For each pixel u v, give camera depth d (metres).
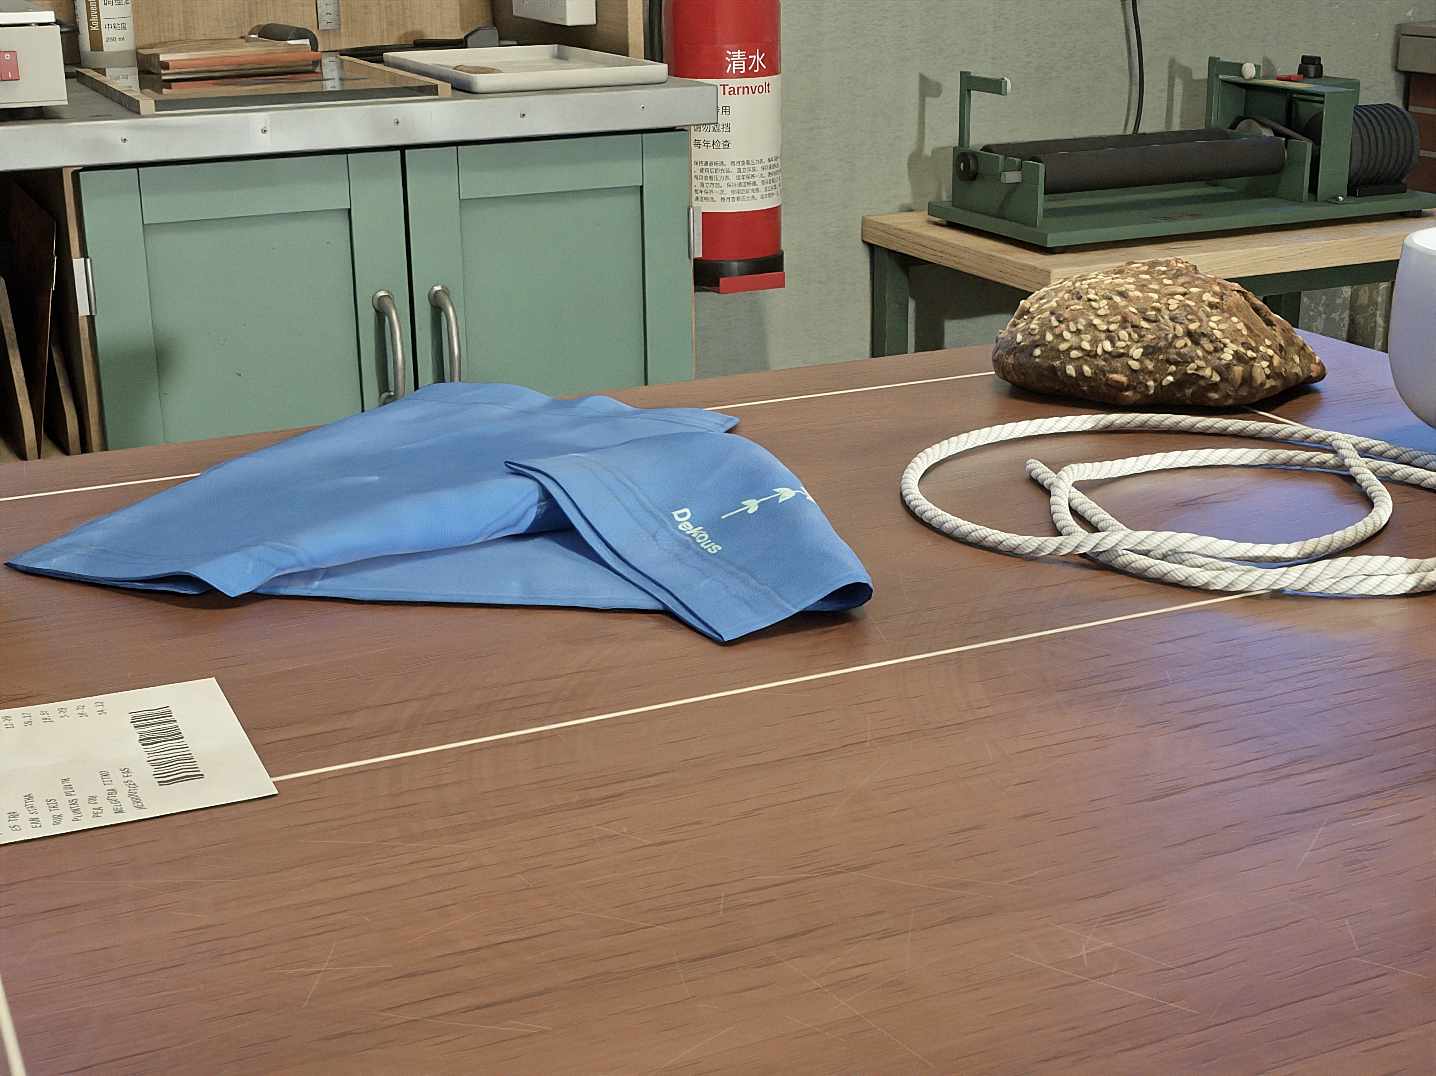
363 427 0.700
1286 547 0.557
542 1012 0.343
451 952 0.363
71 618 0.530
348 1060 0.330
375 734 0.456
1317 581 0.531
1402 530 0.587
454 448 0.672
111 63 2.200
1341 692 0.472
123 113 1.788
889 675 0.485
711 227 2.522
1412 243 0.641
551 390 2.014
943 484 0.637
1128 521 0.598
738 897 0.381
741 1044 0.333
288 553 0.542
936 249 2.614
